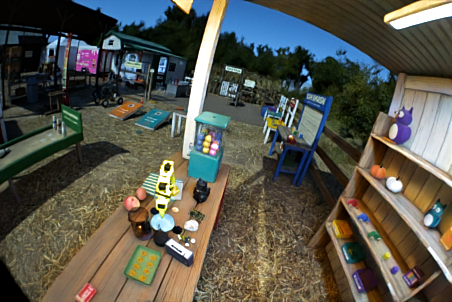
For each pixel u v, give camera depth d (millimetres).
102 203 1272
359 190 1274
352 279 710
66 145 1307
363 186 1262
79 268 217
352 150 1823
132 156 2350
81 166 1570
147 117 3792
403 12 364
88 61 7736
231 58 19517
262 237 1620
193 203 849
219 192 1010
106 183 1572
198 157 1035
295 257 1386
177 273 428
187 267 470
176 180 992
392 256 592
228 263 1205
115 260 353
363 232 855
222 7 973
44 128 1170
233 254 1322
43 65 5316
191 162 1049
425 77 778
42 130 1130
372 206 1114
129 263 368
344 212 1350
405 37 610
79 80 4621
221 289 917
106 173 1729
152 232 570
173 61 10349
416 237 543
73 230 756
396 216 809
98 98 3938
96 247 352
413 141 871
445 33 325
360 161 1196
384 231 847
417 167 773
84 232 828
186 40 22743
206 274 1031
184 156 1286
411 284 309
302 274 1167
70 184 1196
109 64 9056
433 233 388
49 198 810
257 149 4137
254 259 1307
